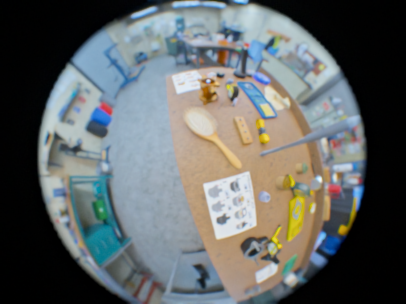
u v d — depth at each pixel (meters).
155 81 1.545
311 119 1.191
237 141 0.237
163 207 1.004
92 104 0.798
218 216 0.196
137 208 0.983
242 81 0.303
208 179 0.217
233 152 0.231
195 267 0.578
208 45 0.535
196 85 0.288
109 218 0.733
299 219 0.166
